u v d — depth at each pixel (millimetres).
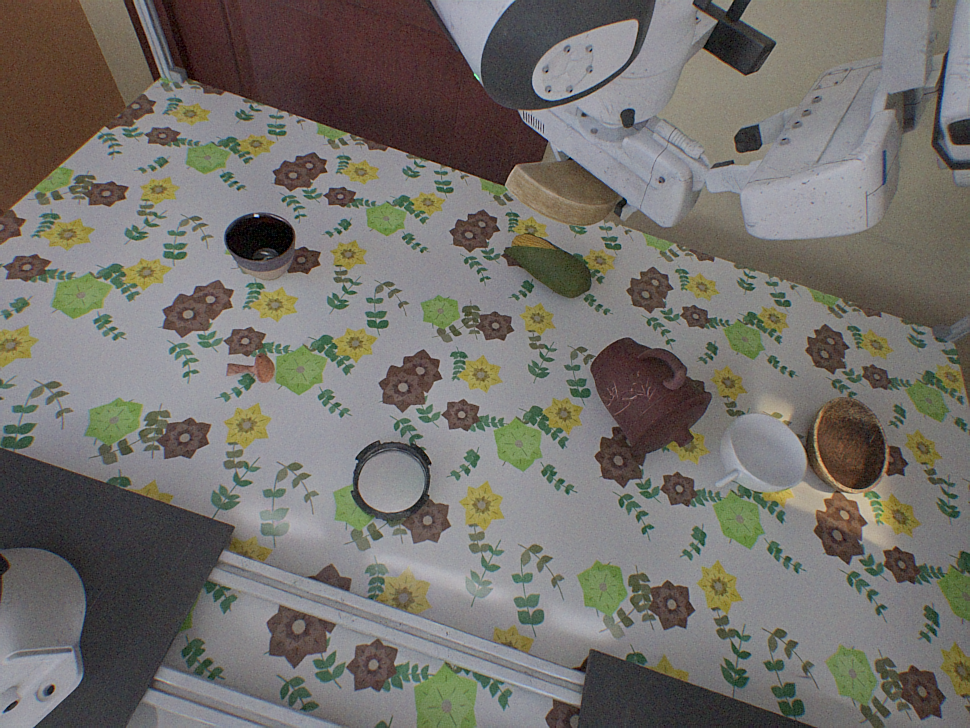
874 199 328
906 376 877
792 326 892
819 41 814
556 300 838
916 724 612
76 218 769
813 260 1119
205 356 694
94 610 508
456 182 935
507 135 1091
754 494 724
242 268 731
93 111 1252
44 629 454
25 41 1057
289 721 495
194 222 799
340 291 780
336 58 1088
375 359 733
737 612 641
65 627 479
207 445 638
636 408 664
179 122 897
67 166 812
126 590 520
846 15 781
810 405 815
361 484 634
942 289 1088
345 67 1098
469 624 587
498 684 563
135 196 805
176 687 498
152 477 610
